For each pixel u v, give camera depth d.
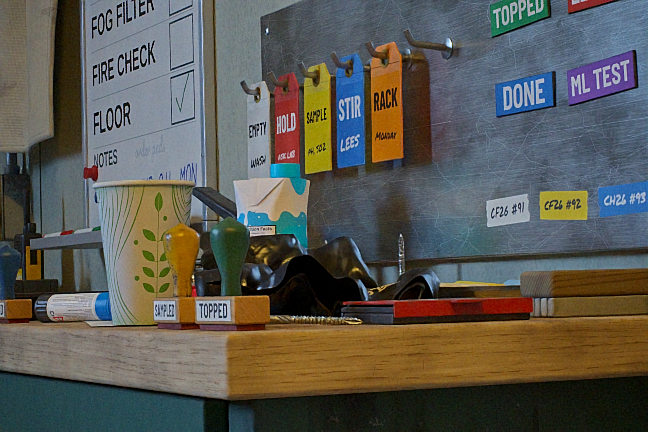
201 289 1.193
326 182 1.749
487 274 1.492
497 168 1.444
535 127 1.390
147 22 2.259
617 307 1.159
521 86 1.405
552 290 1.142
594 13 1.314
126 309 1.223
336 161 1.727
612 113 1.292
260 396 0.963
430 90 1.549
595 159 1.313
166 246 1.107
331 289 1.197
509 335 1.043
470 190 1.485
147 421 1.128
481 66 1.468
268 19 1.882
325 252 1.313
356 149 1.628
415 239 1.576
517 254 1.416
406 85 1.591
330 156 1.682
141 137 2.282
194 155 2.104
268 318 1.016
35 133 2.560
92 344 1.173
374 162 1.595
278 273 1.171
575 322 1.069
